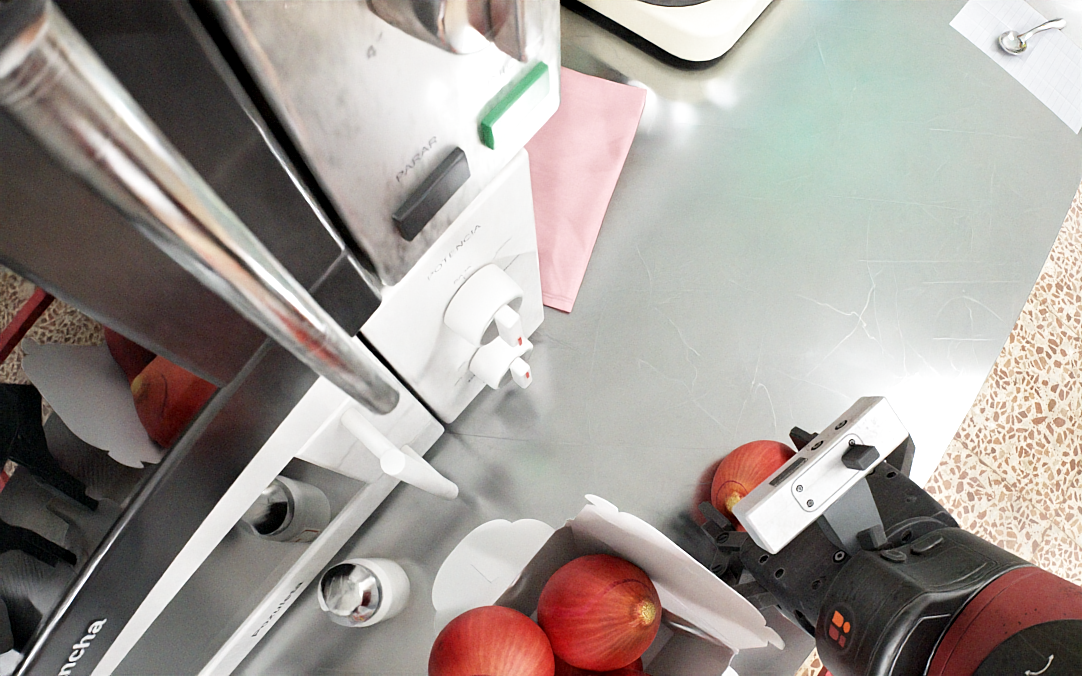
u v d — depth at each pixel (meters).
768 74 0.640
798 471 0.329
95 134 0.070
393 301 0.309
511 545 0.444
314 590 0.516
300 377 0.256
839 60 0.646
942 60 0.649
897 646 0.251
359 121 0.190
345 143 0.191
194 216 0.095
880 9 0.666
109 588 0.216
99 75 0.068
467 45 0.169
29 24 0.057
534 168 0.607
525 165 0.327
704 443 0.546
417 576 0.519
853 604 0.279
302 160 0.187
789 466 0.342
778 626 0.506
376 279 0.304
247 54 0.141
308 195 0.193
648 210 0.600
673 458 0.543
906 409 0.551
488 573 0.439
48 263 0.123
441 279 0.337
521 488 0.538
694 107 0.629
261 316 0.128
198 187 0.094
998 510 1.304
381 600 0.442
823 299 0.578
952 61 0.649
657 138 0.620
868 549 0.303
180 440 0.214
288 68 0.152
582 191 0.599
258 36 0.138
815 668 1.230
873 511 0.340
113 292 0.146
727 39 0.603
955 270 0.585
